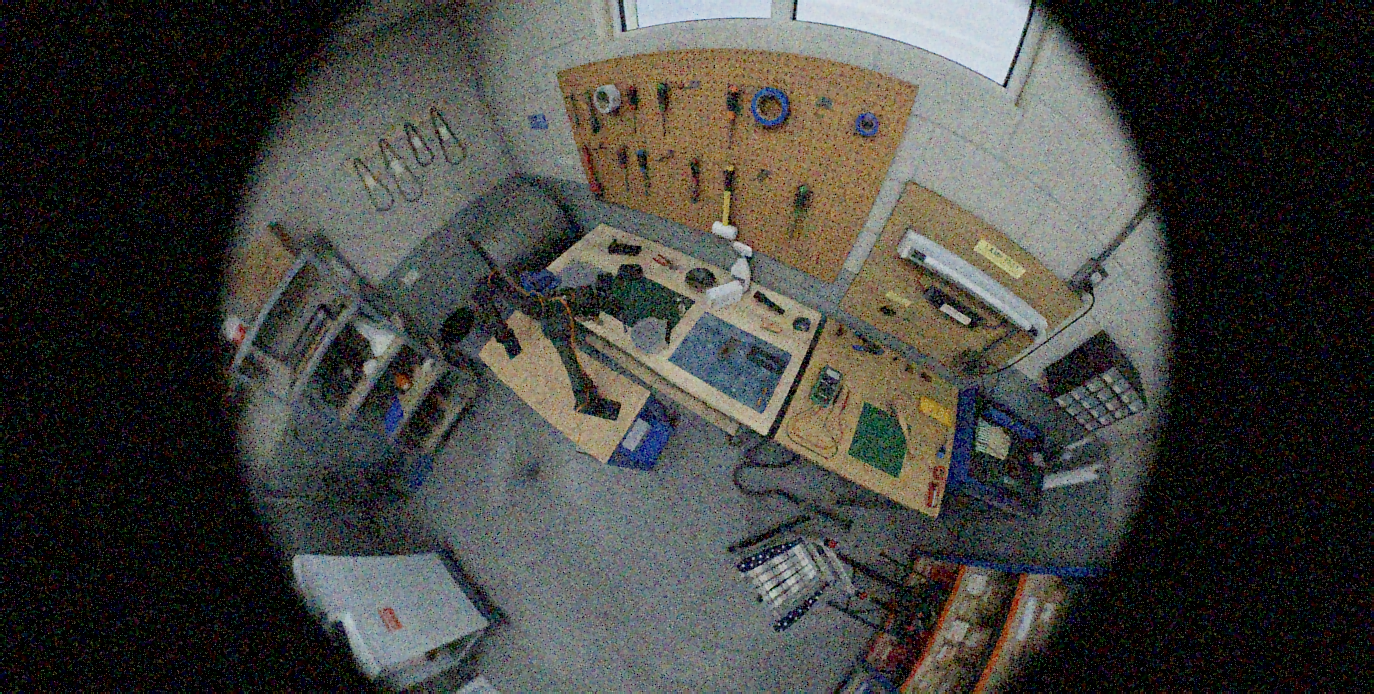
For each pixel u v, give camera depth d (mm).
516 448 1665
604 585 1176
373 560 516
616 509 1465
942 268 588
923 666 397
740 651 912
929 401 894
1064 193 233
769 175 791
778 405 946
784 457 1624
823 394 920
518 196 1405
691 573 1237
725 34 481
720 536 1366
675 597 1147
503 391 1923
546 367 1030
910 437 827
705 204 1046
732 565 1257
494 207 1349
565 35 624
